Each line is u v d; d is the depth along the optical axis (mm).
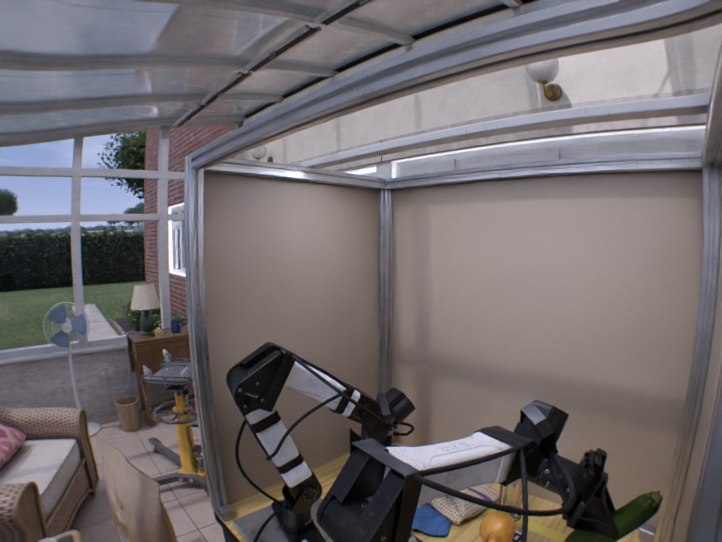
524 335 874
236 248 836
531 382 863
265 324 900
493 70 294
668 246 635
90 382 2806
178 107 5177
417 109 2205
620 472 702
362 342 1130
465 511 777
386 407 808
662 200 636
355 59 2486
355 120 2586
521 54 259
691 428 580
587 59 1479
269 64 2275
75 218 2712
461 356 1003
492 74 1838
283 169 881
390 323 1166
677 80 1219
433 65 307
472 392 982
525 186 850
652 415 660
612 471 716
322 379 646
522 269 870
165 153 3221
